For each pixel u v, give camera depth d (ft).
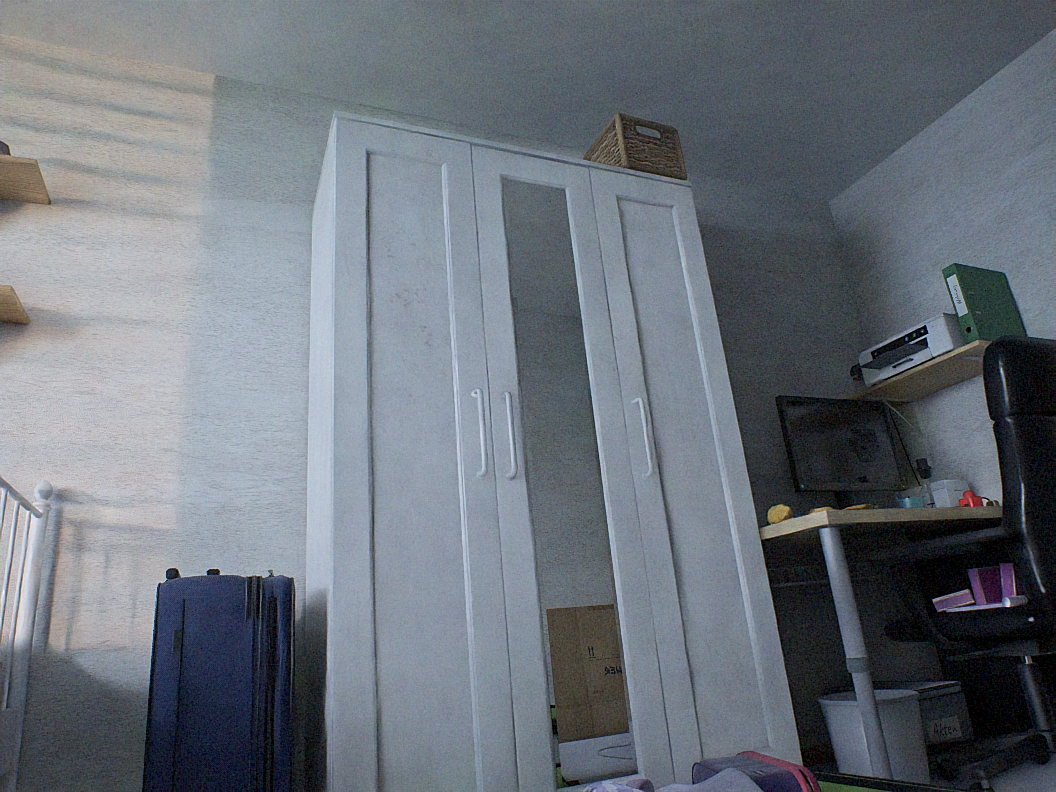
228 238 7.255
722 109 9.149
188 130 7.505
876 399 9.512
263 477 6.567
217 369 6.749
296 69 7.911
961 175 9.285
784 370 9.687
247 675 4.539
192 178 7.332
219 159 7.527
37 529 5.568
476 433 5.660
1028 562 5.516
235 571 6.195
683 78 8.569
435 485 5.403
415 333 5.792
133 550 5.944
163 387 6.500
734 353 9.434
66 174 6.833
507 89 8.501
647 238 7.186
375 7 7.235
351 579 4.901
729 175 10.528
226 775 4.299
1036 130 8.384
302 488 6.669
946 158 9.501
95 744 5.374
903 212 10.106
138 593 5.847
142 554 5.960
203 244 7.129
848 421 9.000
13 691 5.146
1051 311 8.141
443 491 5.410
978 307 8.155
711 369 6.864
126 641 5.694
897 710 5.704
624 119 7.592
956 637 5.990
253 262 7.269
